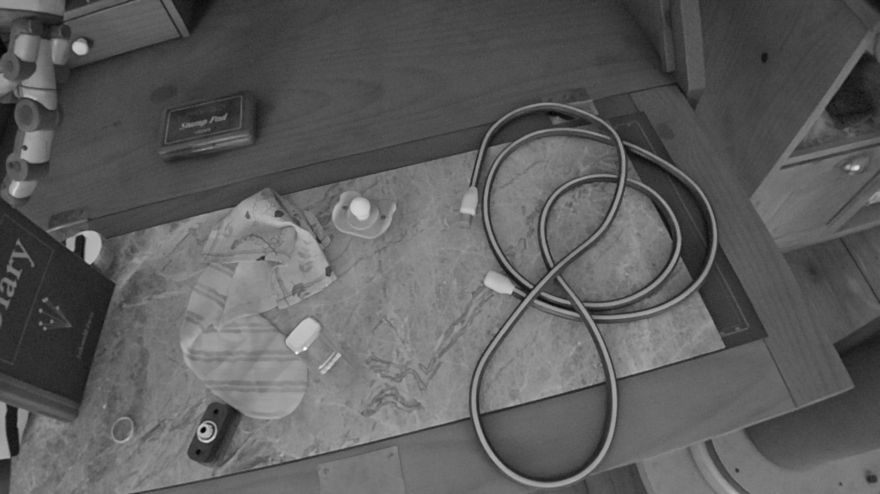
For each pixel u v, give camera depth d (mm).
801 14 649
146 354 413
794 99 707
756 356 377
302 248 443
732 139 878
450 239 443
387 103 531
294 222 438
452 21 587
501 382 381
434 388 382
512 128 502
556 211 448
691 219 438
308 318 303
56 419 376
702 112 947
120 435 381
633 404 369
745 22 765
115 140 540
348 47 579
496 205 456
